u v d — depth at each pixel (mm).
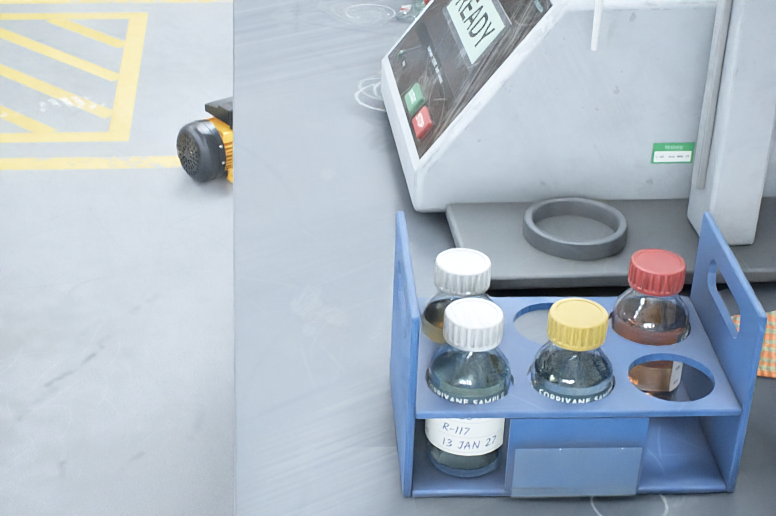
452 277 865
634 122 1124
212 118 3232
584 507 843
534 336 1007
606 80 1104
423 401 825
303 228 1136
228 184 3215
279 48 1478
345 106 1351
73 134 3422
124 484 2270
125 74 3762
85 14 4155
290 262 1087
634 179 1149
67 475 2284
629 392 839
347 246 1112
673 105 1121
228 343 2642
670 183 1155
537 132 1119
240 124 1307
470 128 1111
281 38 1504
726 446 859
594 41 1020
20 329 2658
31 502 2221
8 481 2264
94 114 3530
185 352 2610
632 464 842
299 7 1590
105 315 2712
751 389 821
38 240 2959
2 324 2671
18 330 2655
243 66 1431
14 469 2292
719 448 873
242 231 1128
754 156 1054
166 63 3839
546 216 1121
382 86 1336
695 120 1130
